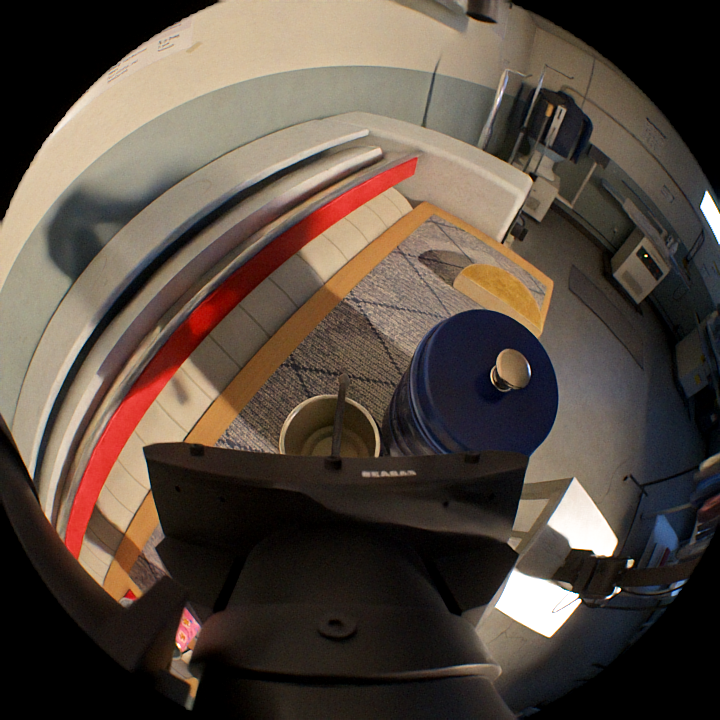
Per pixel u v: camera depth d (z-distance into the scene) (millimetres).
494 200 366
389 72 441
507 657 628
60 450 134
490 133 567
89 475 141
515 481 70
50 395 138
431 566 66
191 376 267
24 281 98
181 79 134
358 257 374
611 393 1399
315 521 64
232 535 61
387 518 66
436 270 375
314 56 269
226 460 63
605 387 1413
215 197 255
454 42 381
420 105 682
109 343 193
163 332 193
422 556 66
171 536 58
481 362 150
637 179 1063
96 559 138
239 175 278
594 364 1478
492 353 153
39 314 163
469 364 149
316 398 164
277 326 322
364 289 350
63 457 137
